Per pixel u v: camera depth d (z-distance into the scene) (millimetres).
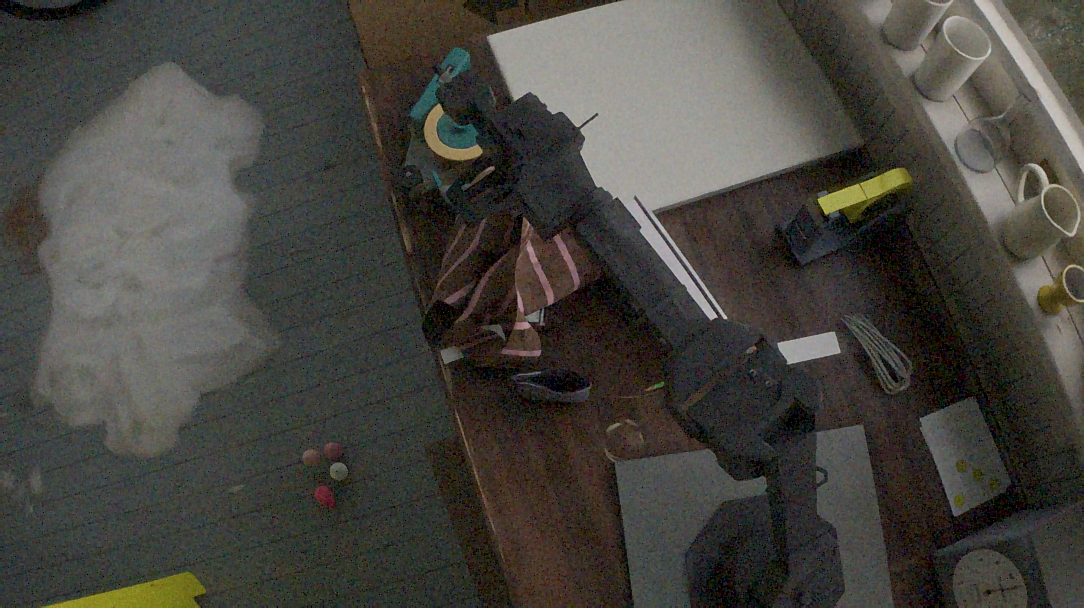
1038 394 897
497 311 917
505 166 695
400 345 1757
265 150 1939
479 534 1252
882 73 1047
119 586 1543
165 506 1615
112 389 1683
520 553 900
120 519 1600
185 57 2057
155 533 1592
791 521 625
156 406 1670
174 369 1704
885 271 1030
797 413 560
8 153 1957
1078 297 782
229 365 1719
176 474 1643
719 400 579
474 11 1432
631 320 1003
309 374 1731
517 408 963
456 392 969
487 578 1219
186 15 2117
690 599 870
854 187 935
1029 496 983
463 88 715
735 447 541
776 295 1016
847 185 1076
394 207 1059
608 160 1065
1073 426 779
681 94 1105
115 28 2112
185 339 1729
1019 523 811
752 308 1010
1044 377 877
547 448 945
